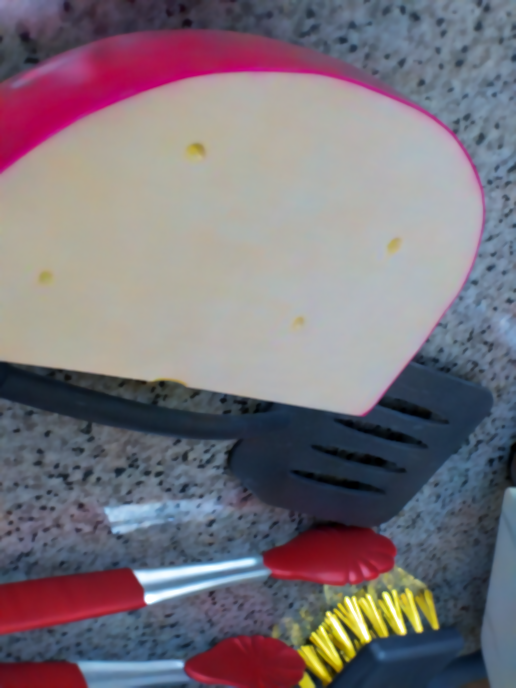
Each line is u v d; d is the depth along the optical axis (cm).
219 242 19.6
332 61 19.2
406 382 35.6
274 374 22.9
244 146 18.3
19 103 17.5
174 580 35.4
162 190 18.1
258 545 39.7
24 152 16.4
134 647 40.7
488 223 32.9
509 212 33.0
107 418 27.5
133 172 17.6
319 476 38.4
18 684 35.1
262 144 18.4
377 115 19.2
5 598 31.9
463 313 35.7
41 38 21.2
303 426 34.9
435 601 52.5
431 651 46.7
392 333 23.8
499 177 31.6
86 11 21.3
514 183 32.1
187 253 19.4
